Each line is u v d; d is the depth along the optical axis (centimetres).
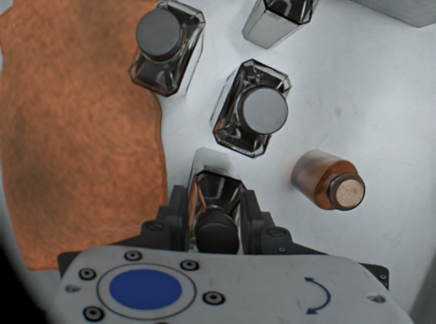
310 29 30.7
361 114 32.3
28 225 17.8
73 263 6.3
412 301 34.1
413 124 34.5
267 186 28.5
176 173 25.5
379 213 32.7
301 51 30.3
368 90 32.7
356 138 32.0
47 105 20.3
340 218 31.1
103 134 22.0
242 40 28.2
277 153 29.0
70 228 19.9
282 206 29.0
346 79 31.8
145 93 24.4
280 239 12.5
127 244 10.1
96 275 6.1
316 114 30.6
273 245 11.9
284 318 6.5
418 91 34.9
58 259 7.5
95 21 22.7
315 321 6.6
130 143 22.9
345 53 31.9
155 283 6.7
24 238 16.9
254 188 28.1
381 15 33.6
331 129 31.1
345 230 31.2
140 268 7.2
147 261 7.7
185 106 26.1
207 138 26.7
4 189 16.6
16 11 18.3
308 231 29.8
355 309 7.4
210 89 27.0
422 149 34.9
